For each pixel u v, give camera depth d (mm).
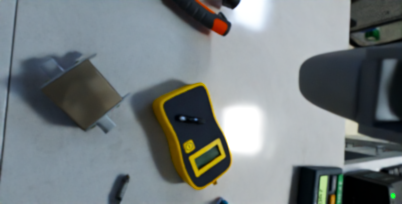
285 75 367
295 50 381
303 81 84
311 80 78
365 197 452
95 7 213
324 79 72
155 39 246
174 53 258
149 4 242
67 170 201
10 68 180
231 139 305
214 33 289
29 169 186
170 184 256
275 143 354
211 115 253
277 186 357
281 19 361
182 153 233
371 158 635
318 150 421
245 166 319
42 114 191
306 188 371
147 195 241
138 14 235
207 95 250
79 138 206
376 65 57
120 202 220
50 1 194
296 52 383
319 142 422
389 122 62
